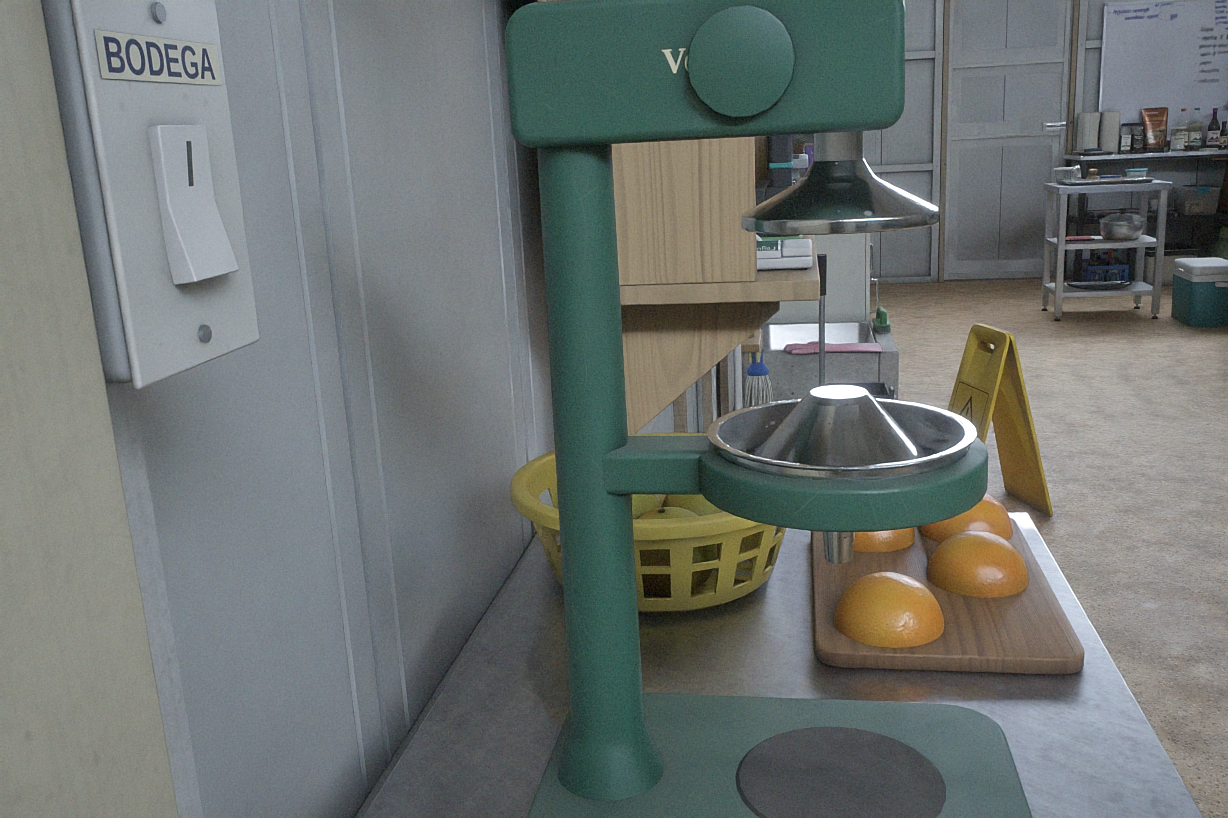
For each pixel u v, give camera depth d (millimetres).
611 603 534
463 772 624
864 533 877
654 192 1051
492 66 1068
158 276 338
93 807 315
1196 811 555
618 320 511
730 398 3569
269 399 616
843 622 739
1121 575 2954
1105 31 7610
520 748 645
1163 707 2300
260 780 602
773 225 460
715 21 446
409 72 841
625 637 542
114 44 316
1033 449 3356
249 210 595
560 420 518
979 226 8157
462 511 962
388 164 797
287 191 640
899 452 488
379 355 776
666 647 760
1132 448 4033
